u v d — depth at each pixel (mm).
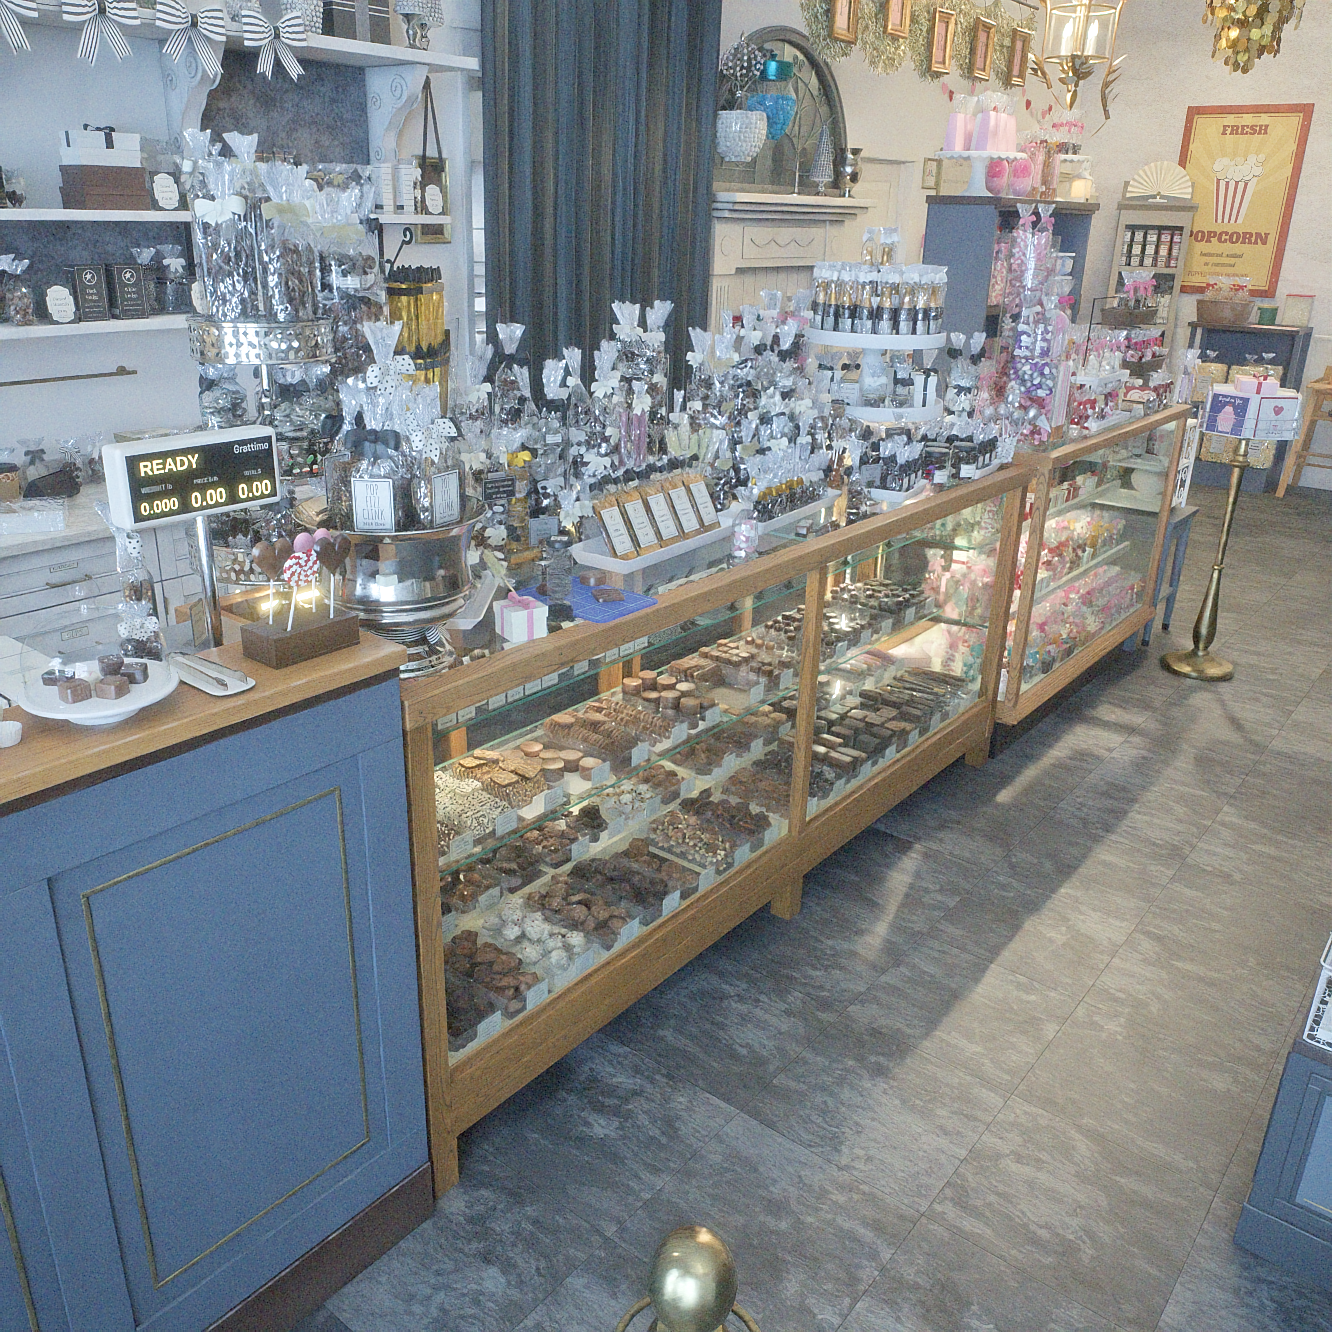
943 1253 2031
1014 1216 2110
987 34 5332
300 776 1605
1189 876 3232
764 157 5619
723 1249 852
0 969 1330
